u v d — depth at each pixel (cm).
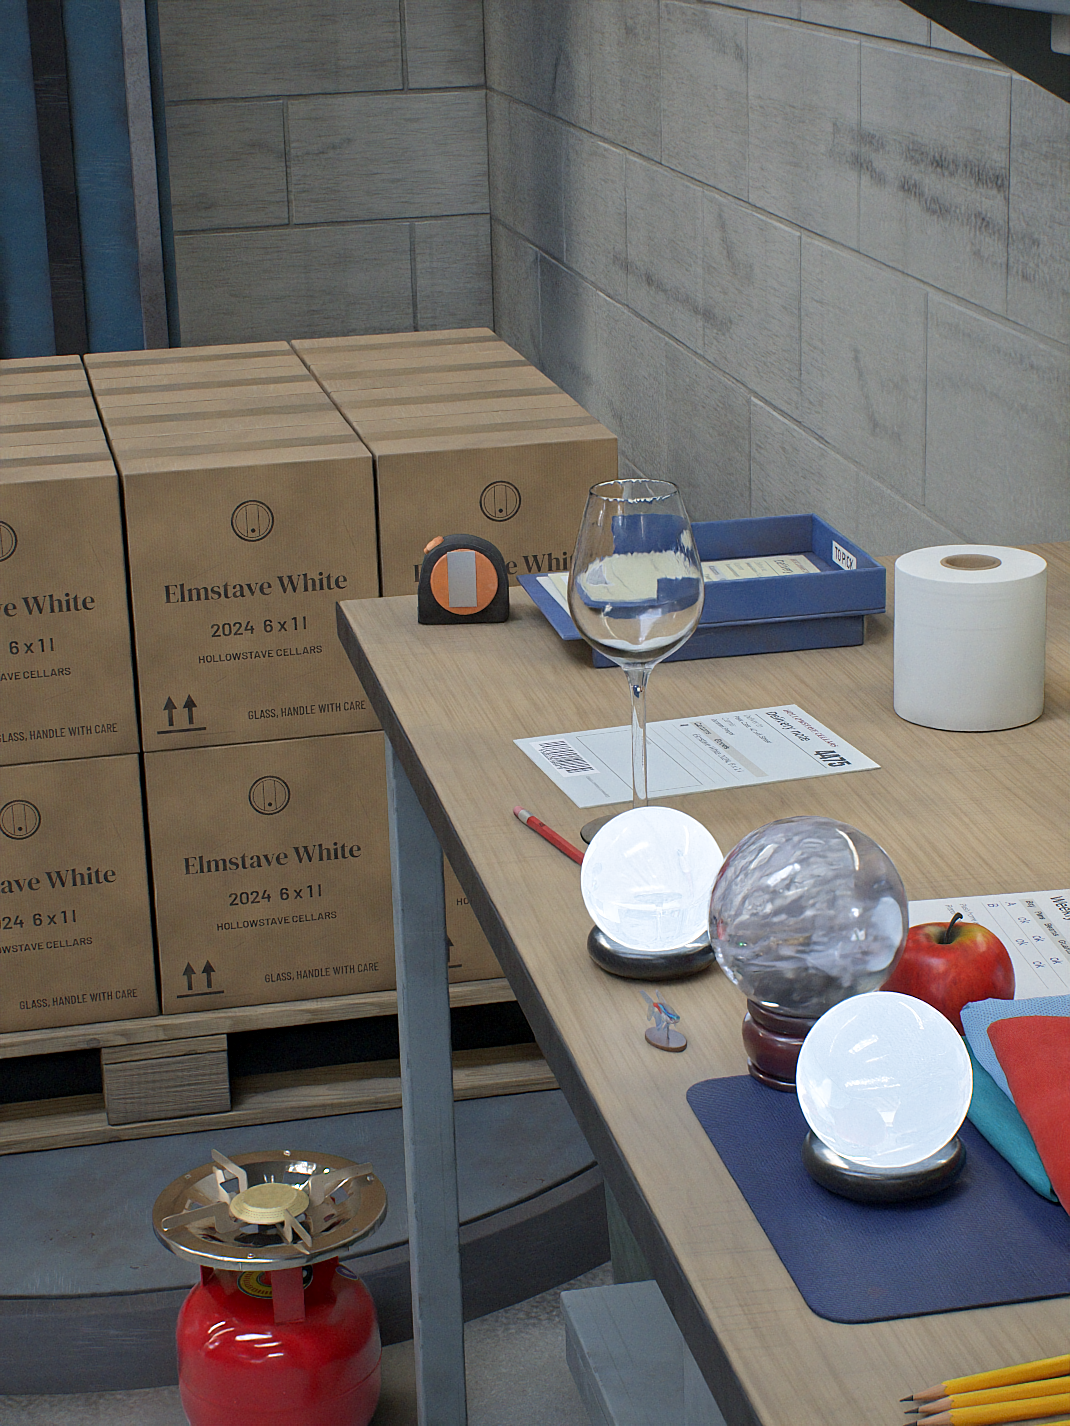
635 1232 130.1
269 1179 275.8
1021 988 148.8
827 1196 126.9
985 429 270.6
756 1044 137.5
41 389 351.0
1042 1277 119.3
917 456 291.5
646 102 394.7
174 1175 315.5
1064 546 238.3
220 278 516.6
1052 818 174.2
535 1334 294.3
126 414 334.2
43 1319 288.1
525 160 485.3
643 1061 141.9
